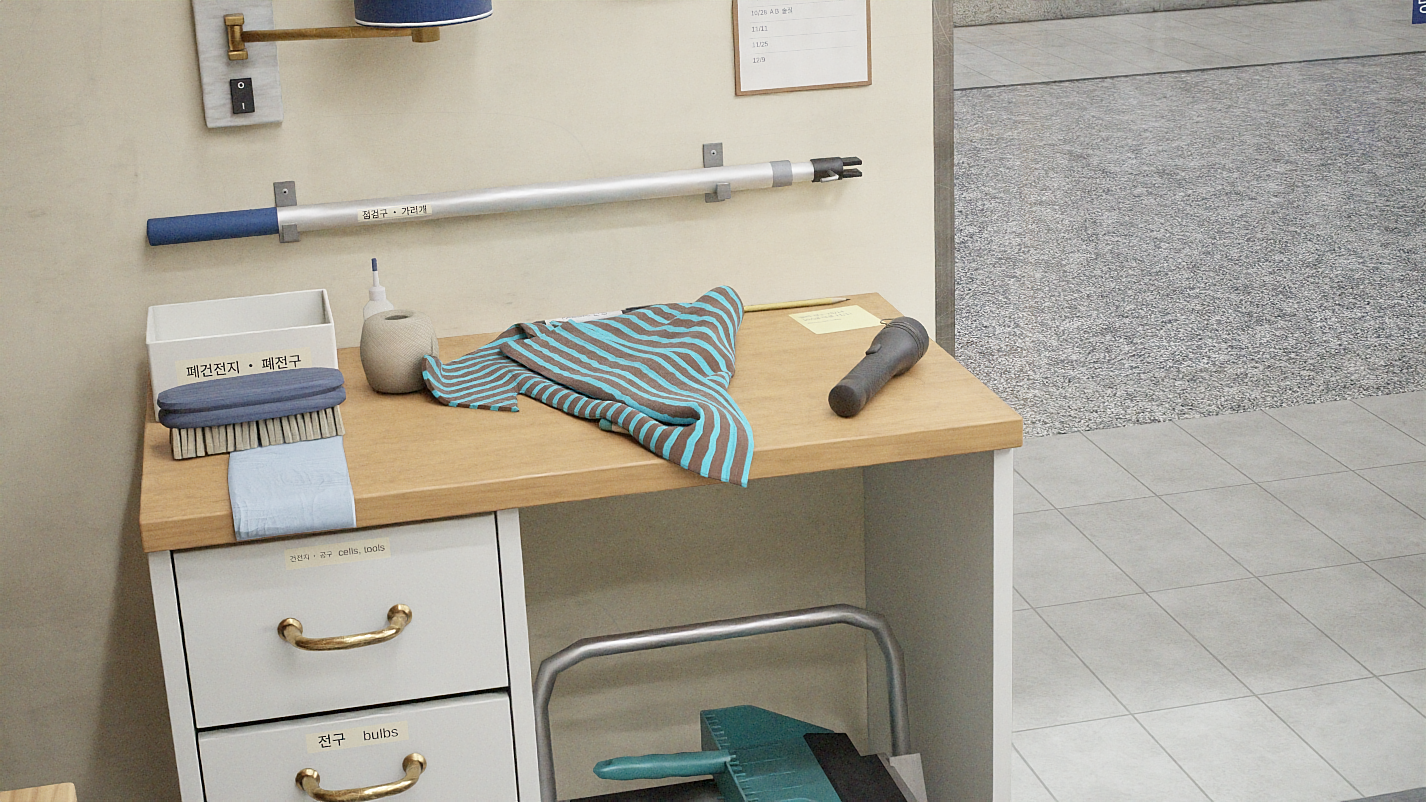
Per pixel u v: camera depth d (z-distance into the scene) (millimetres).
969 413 1838
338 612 1758
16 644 2119
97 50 1963
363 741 1799
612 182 2081
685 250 2152
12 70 1951
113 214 2012
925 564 2085
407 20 1883
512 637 1801
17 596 2104
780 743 2166
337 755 1797
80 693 2150
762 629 2083
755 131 2130
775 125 2133
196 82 1992
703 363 1939
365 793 1764
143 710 2171
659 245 2144
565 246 2122
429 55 2034
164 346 1882
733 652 2303
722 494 2243
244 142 2019
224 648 1745
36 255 2007
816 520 2277
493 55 2048
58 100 1969
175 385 1895
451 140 2064
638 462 1758
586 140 2094
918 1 2127
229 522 1693
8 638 2115
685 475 1769
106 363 2054
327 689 1777
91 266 2022
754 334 2084
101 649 2141
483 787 1838
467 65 2045
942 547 2025
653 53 2082
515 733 1829
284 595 1743
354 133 2040
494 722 1821
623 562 2241
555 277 2129
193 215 2006
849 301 2180
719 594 2278
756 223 2160
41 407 2052
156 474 1777
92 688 2151
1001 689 1925
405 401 1932
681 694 2304
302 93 2018
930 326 2238
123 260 2027
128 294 2038
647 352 1969
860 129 2154
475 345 2088
